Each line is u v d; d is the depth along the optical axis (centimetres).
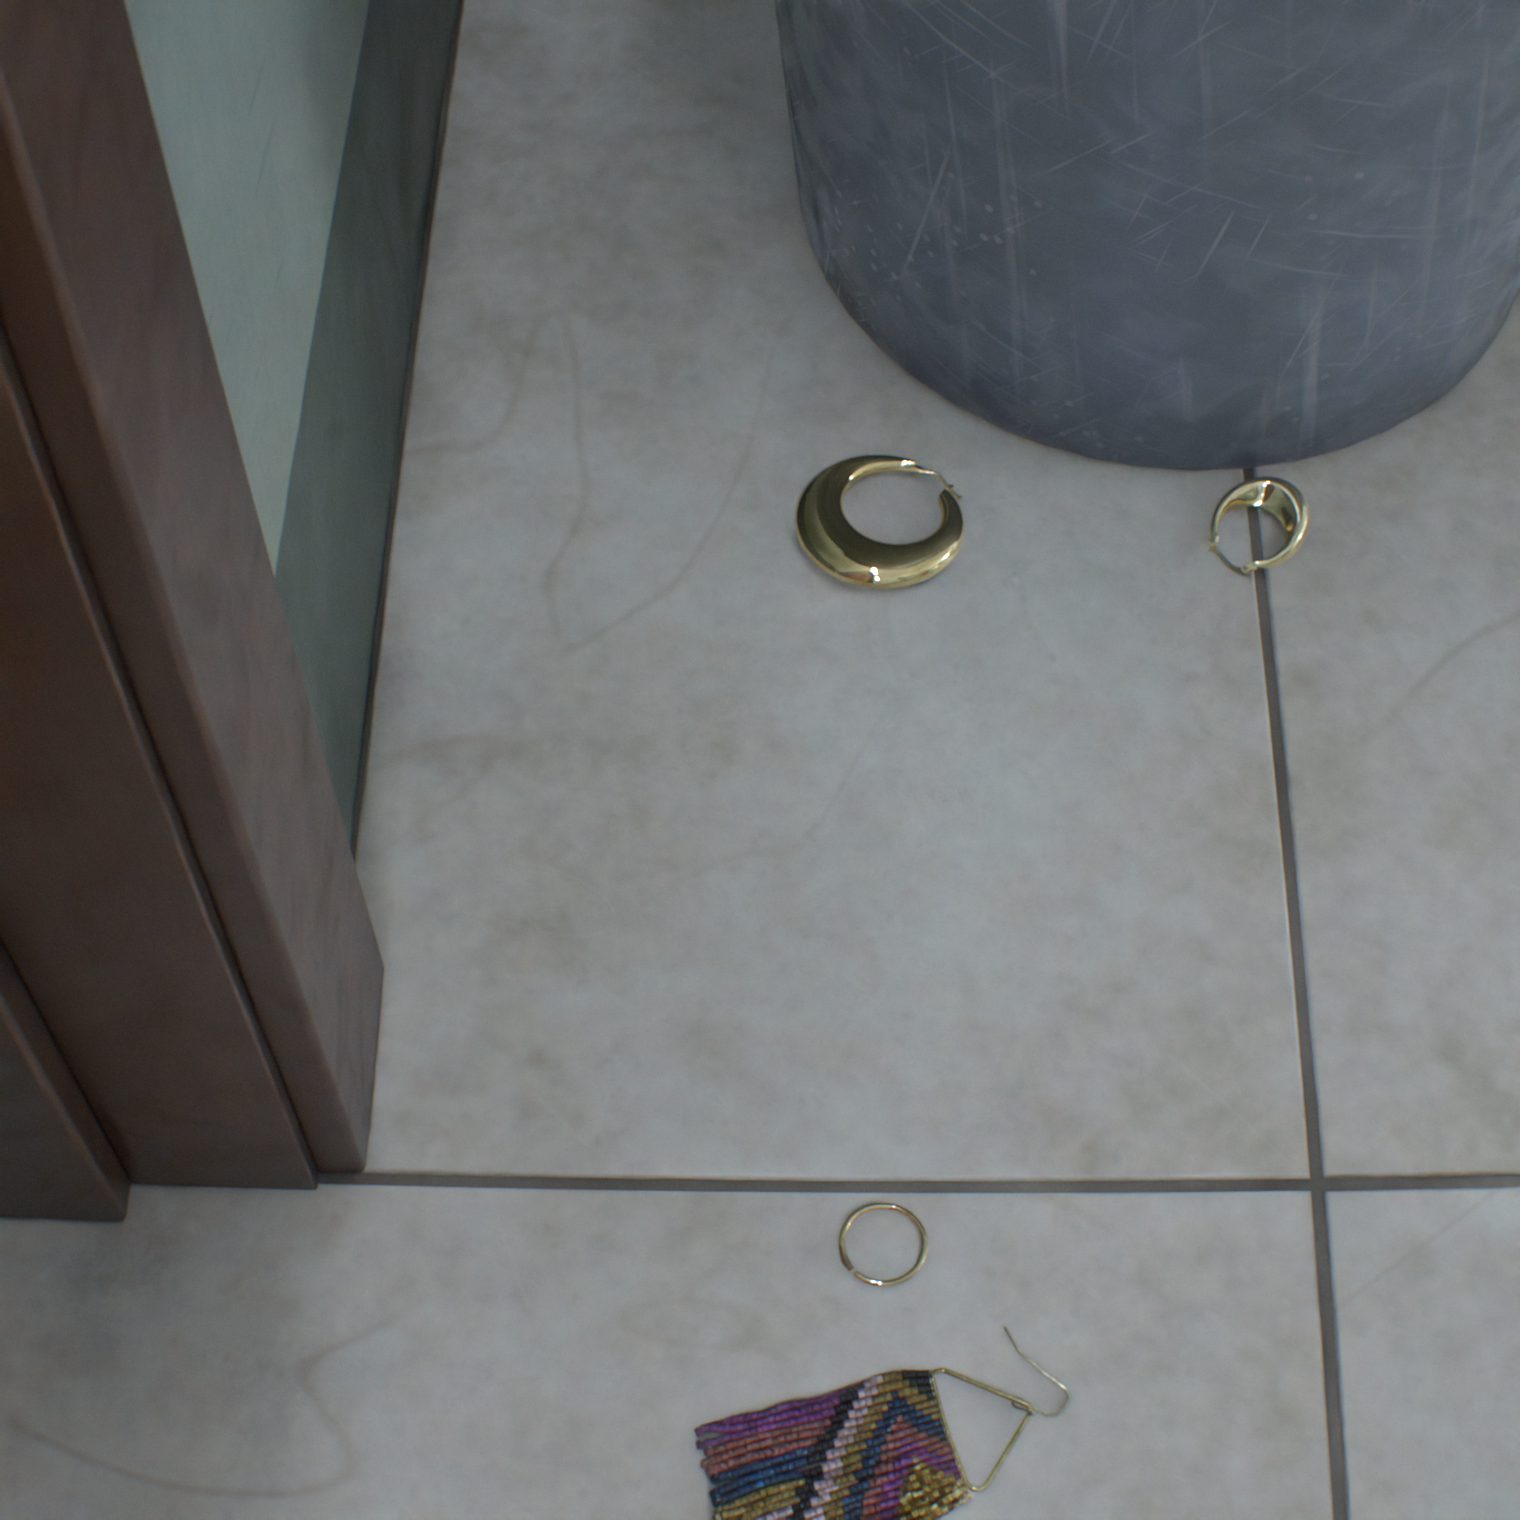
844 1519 55.7
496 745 66.6
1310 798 65.4
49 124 34.3
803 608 68.7
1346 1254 58.9
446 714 67.1
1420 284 65.0
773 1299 58.6
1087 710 66.9
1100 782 65.7
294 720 52.0
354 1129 58.8
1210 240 62.0
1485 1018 62.0
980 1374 57.6
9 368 36.4
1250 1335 57.9
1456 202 62.4
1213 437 69.2
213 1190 60.2
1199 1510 55.8
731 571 69.4
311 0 58.1
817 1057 61.8
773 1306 58.5
